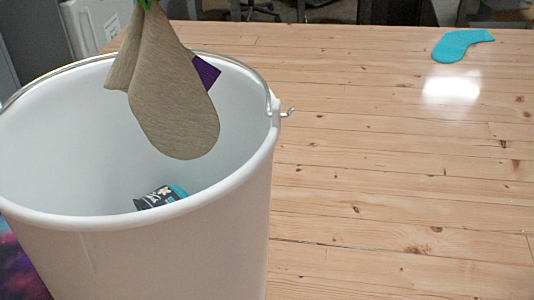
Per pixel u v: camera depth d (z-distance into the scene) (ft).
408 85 3.639
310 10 12.978
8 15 6.224
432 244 2.405
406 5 10.661
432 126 3.204
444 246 2.391
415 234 2.463
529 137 3.057
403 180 2.794
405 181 2.786
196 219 1.417
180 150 1.600
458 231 2.464
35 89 1.896
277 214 2.626
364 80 3.731
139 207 2.307
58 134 2.037
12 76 6.363
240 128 2.092
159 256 1.443
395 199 2.672
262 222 1.753
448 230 2.473
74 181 2.165
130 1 7.726
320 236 2.484
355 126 3.248
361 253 2.382
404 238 2.445
